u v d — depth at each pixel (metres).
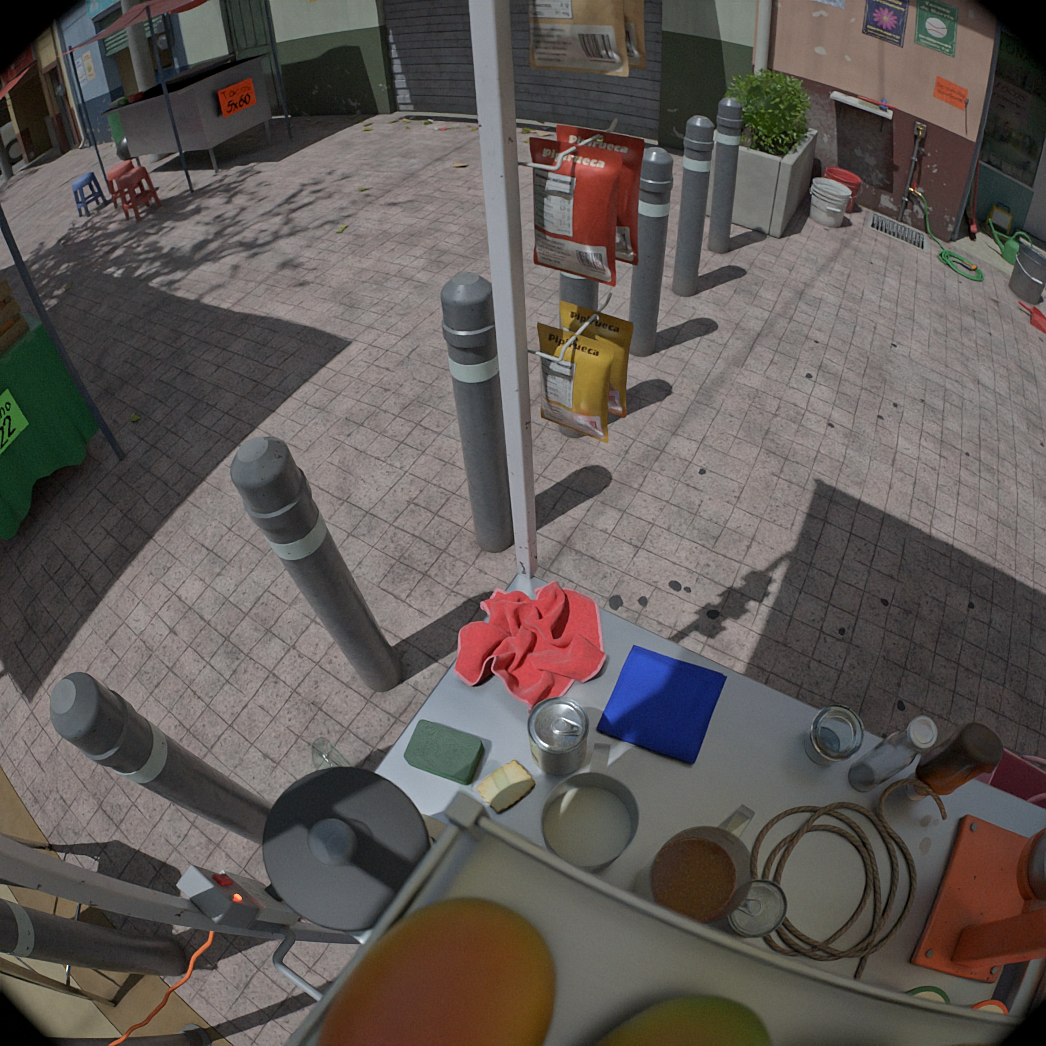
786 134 3.431
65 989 0.921
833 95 3.017
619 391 0.764
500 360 0.685
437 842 0.247
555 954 0.243
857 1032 0.196
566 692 0.901
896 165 3.294
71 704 0.740
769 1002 0.217
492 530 1.915
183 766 0.999
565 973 0.237
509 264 0.577
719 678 0.895
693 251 2.639
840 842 0.729
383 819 0.438
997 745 0.598
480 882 0.266
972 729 0.617
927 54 2.475
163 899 0.440
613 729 0.850
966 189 3.135
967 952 0.536
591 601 0.989
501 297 0.614
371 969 0.192
